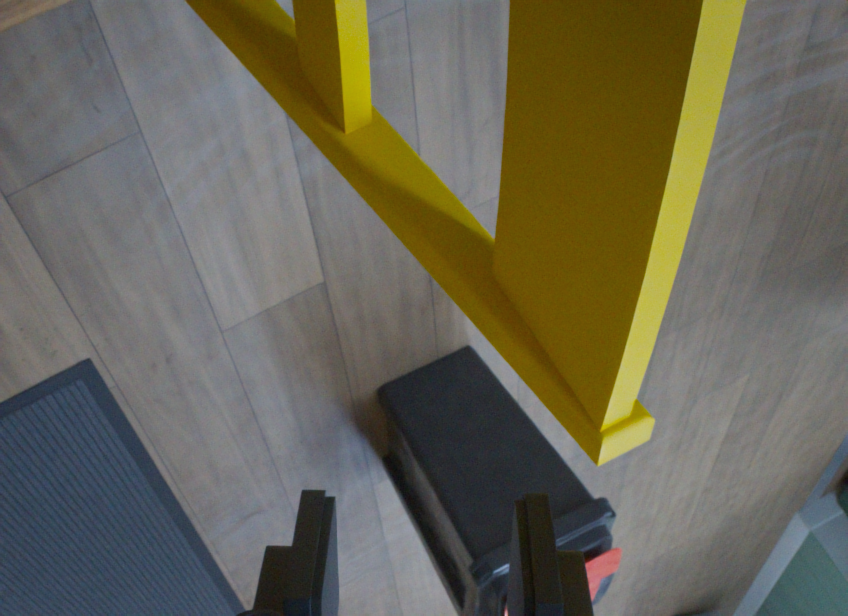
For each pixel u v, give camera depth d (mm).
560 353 475
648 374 2698
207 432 2006
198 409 1931
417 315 2004
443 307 2022
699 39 282
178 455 2024
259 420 2054
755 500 4122
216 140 1431
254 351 1865
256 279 1709
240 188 1526
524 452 2058
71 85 1255
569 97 363
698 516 3938
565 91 364
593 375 454
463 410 2109
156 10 1223
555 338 472
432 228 517
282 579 232
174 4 1227
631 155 345
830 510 4559
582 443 491
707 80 299
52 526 2014
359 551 2780
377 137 539
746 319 2696
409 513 2368
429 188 525
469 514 2011
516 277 481
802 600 4933
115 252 1517
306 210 1628
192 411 1928
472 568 1963
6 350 1578
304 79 557
